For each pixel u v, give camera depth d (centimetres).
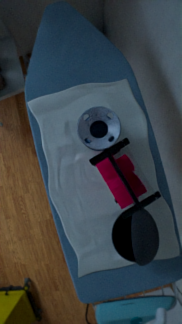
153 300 54.7
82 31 62.0
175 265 55.8
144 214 48.6
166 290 133.7
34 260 145.9
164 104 77.1
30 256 146.3
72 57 61.6
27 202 148.8
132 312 51.3
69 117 60.4
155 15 57.1
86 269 57.4
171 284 133.0
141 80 96.4
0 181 151.2
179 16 44.5
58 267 144.4
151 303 53.5
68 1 107.1
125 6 79.7
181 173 78.5
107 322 50.5
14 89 107.0
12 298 126.4
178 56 53.8
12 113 153.7
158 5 52.3
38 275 145.0
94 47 61.4
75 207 58.8
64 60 61.8
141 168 58.2
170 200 57.3
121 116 59.4
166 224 56.7
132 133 58.9
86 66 61.1
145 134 58.6
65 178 59.5
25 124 152.4
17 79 107.2
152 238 45.9
